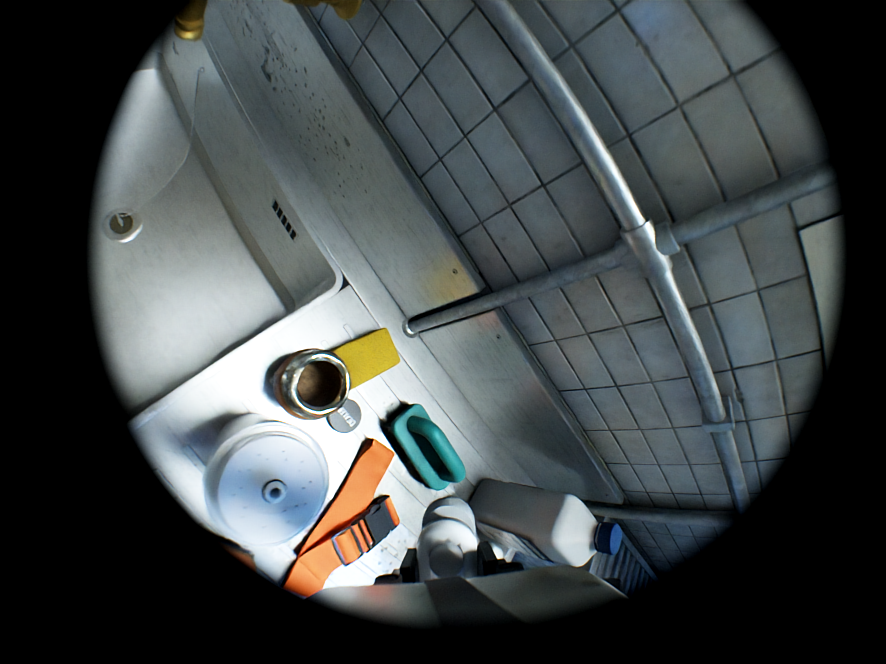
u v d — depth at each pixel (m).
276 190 0.466
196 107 0.530
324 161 0.463
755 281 0.234
